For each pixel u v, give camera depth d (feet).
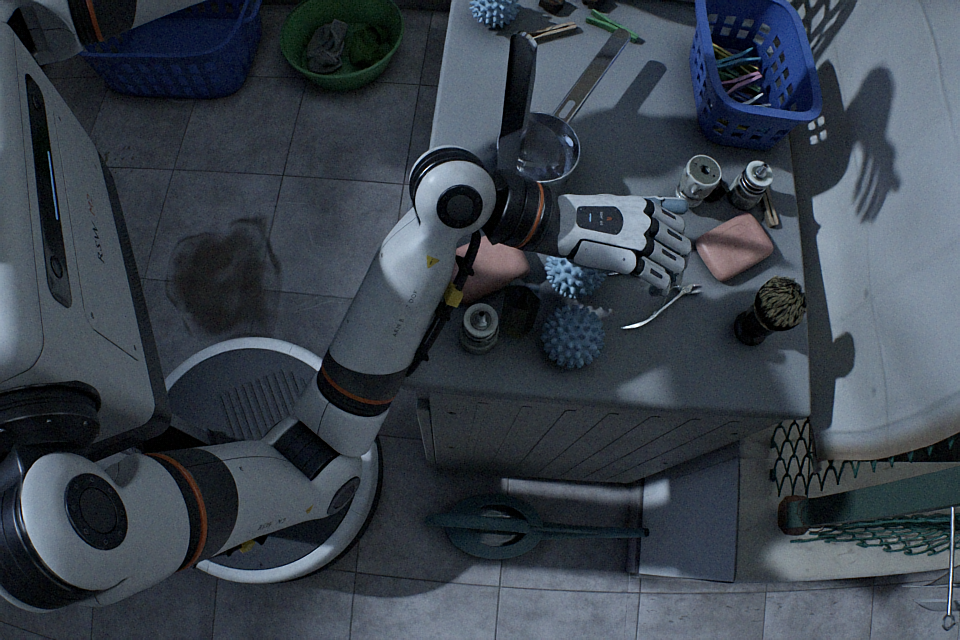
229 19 6.804
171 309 5.788
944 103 2.131
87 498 1.202
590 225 2.046
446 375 2.596
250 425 4.684
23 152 1.283
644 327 2.697
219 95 6.430
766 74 3.086
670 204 2.195
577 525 5.026
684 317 2.719
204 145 6.314
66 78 6.533
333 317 5.850
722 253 2.721
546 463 4.563
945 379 2.057
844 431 2.732
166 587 5.041
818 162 3.138
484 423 3.325
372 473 4.656
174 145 6.301
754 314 2.540
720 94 2.624
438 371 2.599
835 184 3.008
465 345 2.578
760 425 2.961
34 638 4.758
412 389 2.627
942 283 2.153
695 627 5.183
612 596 5.246
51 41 1.745
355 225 6.124
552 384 2.607
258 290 5.884
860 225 2.776
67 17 1.641
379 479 5.067
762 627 5.192
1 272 1.127
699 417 2.862
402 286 1.961
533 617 5.167
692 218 2.860
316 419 2.158
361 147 6.377
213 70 5.983
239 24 5.756
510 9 2.989
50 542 1.096
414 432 5.587
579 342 2.459
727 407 2.614
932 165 2.185
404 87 6.614
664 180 2.910
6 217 1.170
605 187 2.881
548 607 5.198
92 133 6.314
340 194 6.213
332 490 2.150
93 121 6.361
